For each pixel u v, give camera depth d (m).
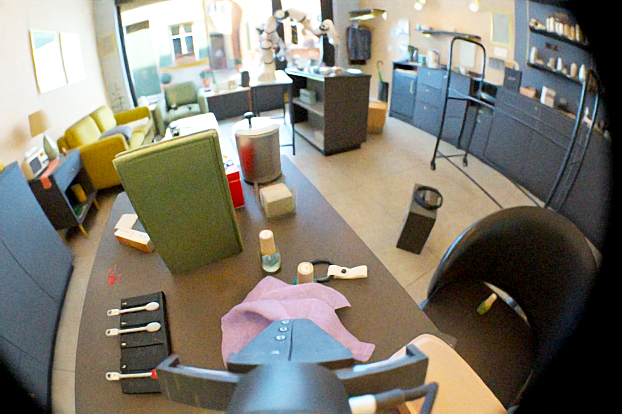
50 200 1.101
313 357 0.095
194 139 0.247
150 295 0.269
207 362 0.202
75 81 1.828
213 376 0.084
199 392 0.079
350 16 3.512
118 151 1.643
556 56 0.829
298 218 0.423
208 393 0.078
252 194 0.500
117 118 2.550
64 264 0.962
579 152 0.706
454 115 2.128
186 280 0.311
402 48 2.666
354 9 3.525
